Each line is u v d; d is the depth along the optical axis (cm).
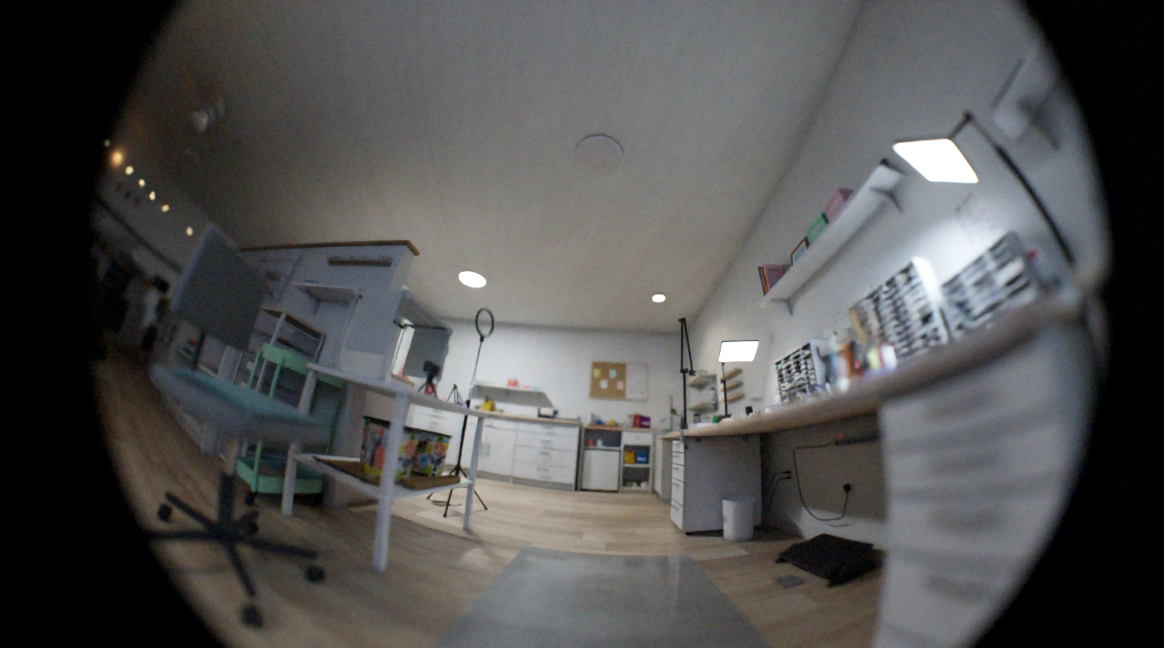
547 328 489.0
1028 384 13.1
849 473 104.8
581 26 121.0
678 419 414.0
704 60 131.3
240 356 101.7
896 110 81.4
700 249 283.3
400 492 90.0
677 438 215.3
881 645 16.3
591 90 154.9
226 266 52.9
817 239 132.1
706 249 282.5
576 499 276.7
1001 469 13.7
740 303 272.4
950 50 42.6
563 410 424.4
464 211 254.6
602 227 266.4
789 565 91.1
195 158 139.1
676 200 229.9
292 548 42.2
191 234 201.4
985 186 46.4
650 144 186.3
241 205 225.3
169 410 69.3
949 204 63.8
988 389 19.9
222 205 218.7
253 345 105.4
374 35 111.3
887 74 80.0
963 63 39.5
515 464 335.4
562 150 195.3
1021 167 30.1
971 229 54.8
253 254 189.7
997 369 18.9
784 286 172.2
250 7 58.9
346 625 31.3
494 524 158.4
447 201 243.1
